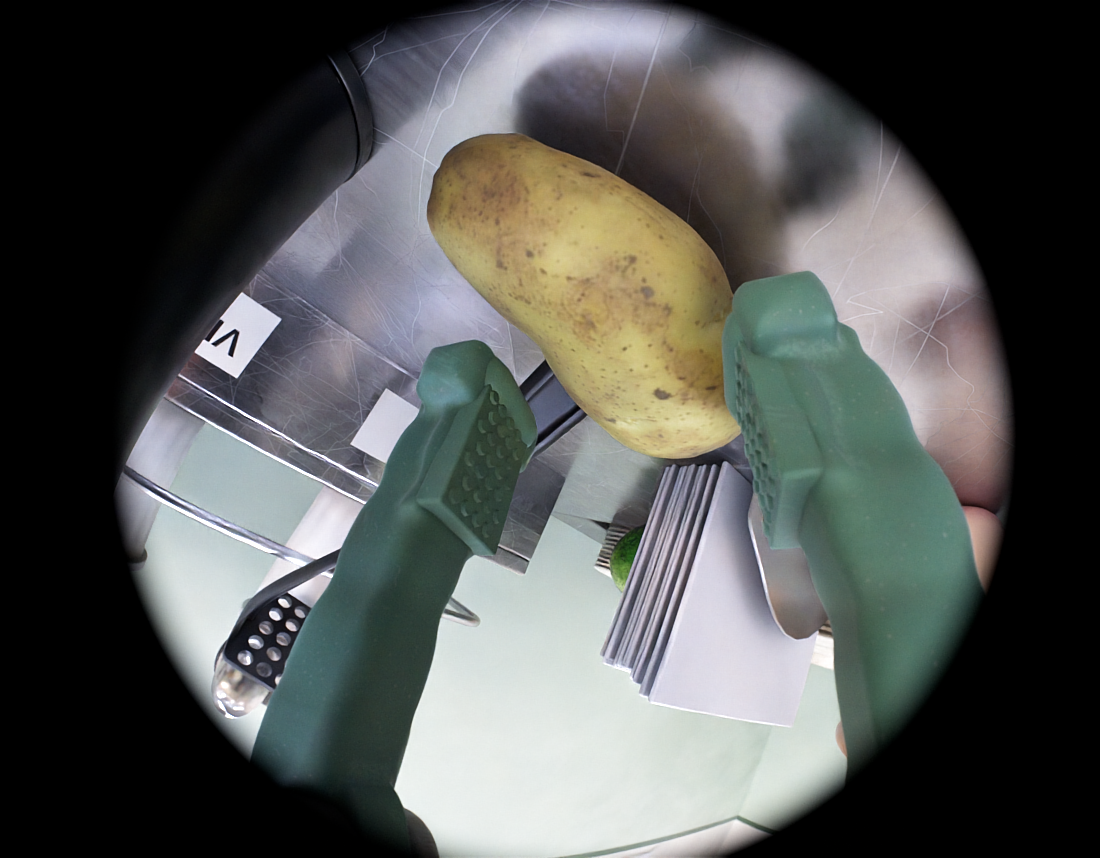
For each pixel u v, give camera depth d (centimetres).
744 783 103.0
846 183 7.0
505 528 32.2
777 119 6.6
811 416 5.2
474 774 50.5
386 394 26.6
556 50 6.9
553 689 59.7
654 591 18.9
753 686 20.2
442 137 9.8
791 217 8.2
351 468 25.1
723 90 6.5
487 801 51.5
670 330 7.7
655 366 8.1
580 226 6.7
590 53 6.8
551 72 7.4
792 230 8.5
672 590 18.6
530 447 10.1
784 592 19.6
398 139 10.3
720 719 92.0
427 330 20.7
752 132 7.0
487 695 52.5
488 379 8.4
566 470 34.1
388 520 6.7
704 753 87.7
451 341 20.7
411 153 10.7
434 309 18.4
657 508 22.0
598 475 31.6
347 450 25.0
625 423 10.1
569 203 6.6
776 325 5.9
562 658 61.0
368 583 6.1
